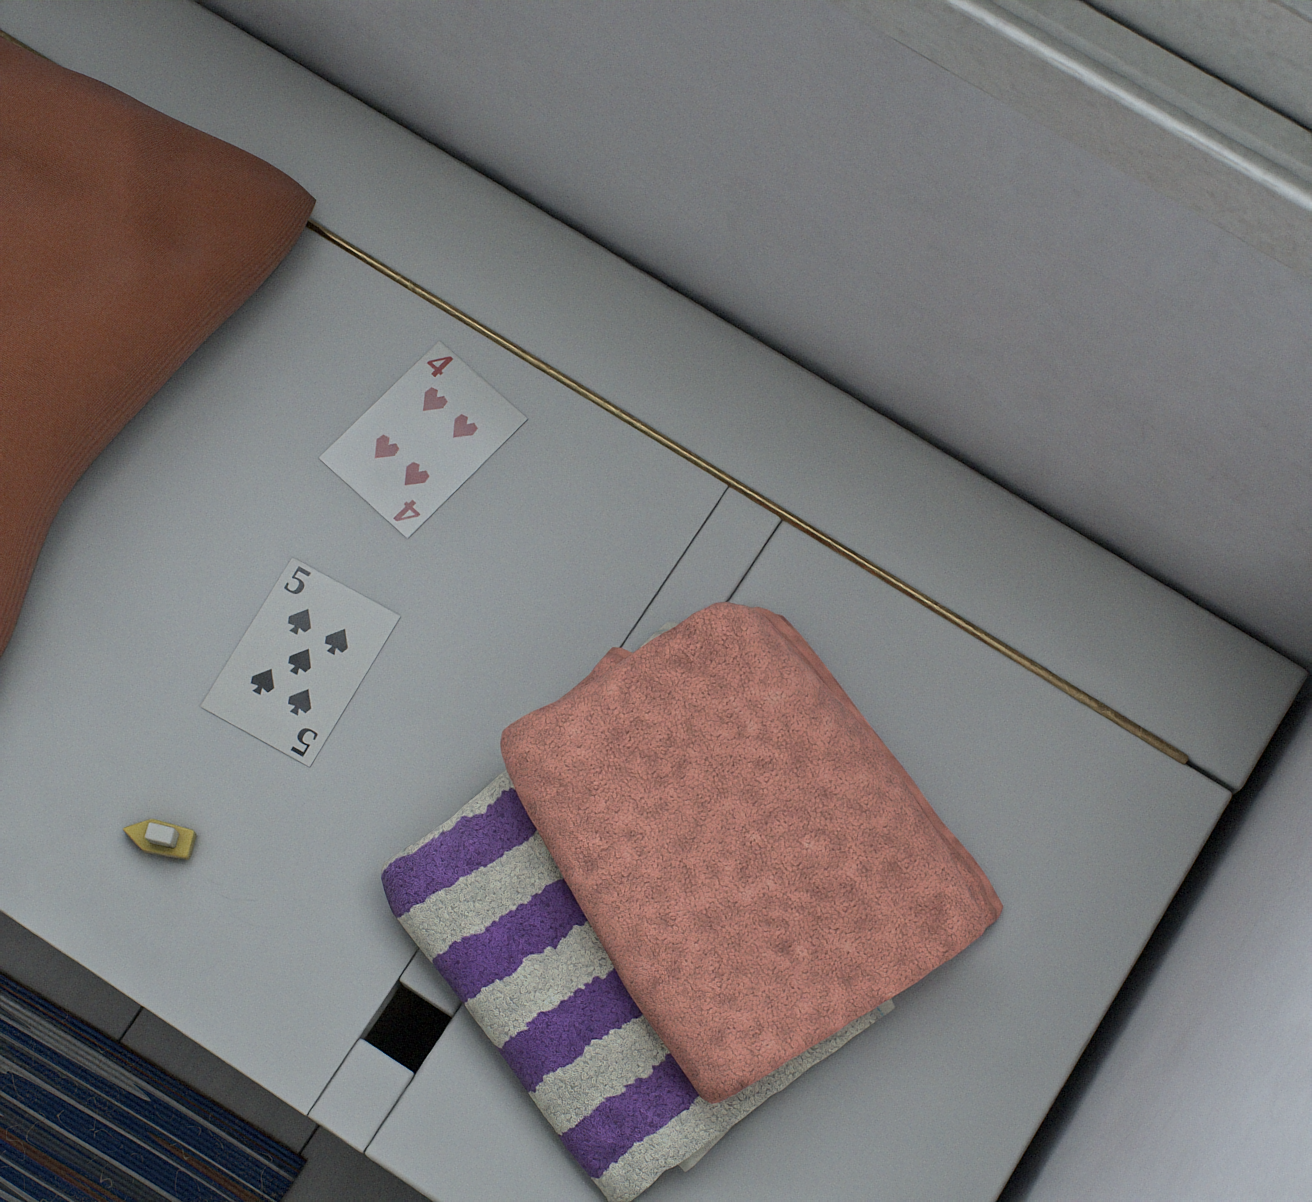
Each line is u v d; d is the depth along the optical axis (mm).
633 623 1157
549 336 1197
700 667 1065
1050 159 884
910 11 831
